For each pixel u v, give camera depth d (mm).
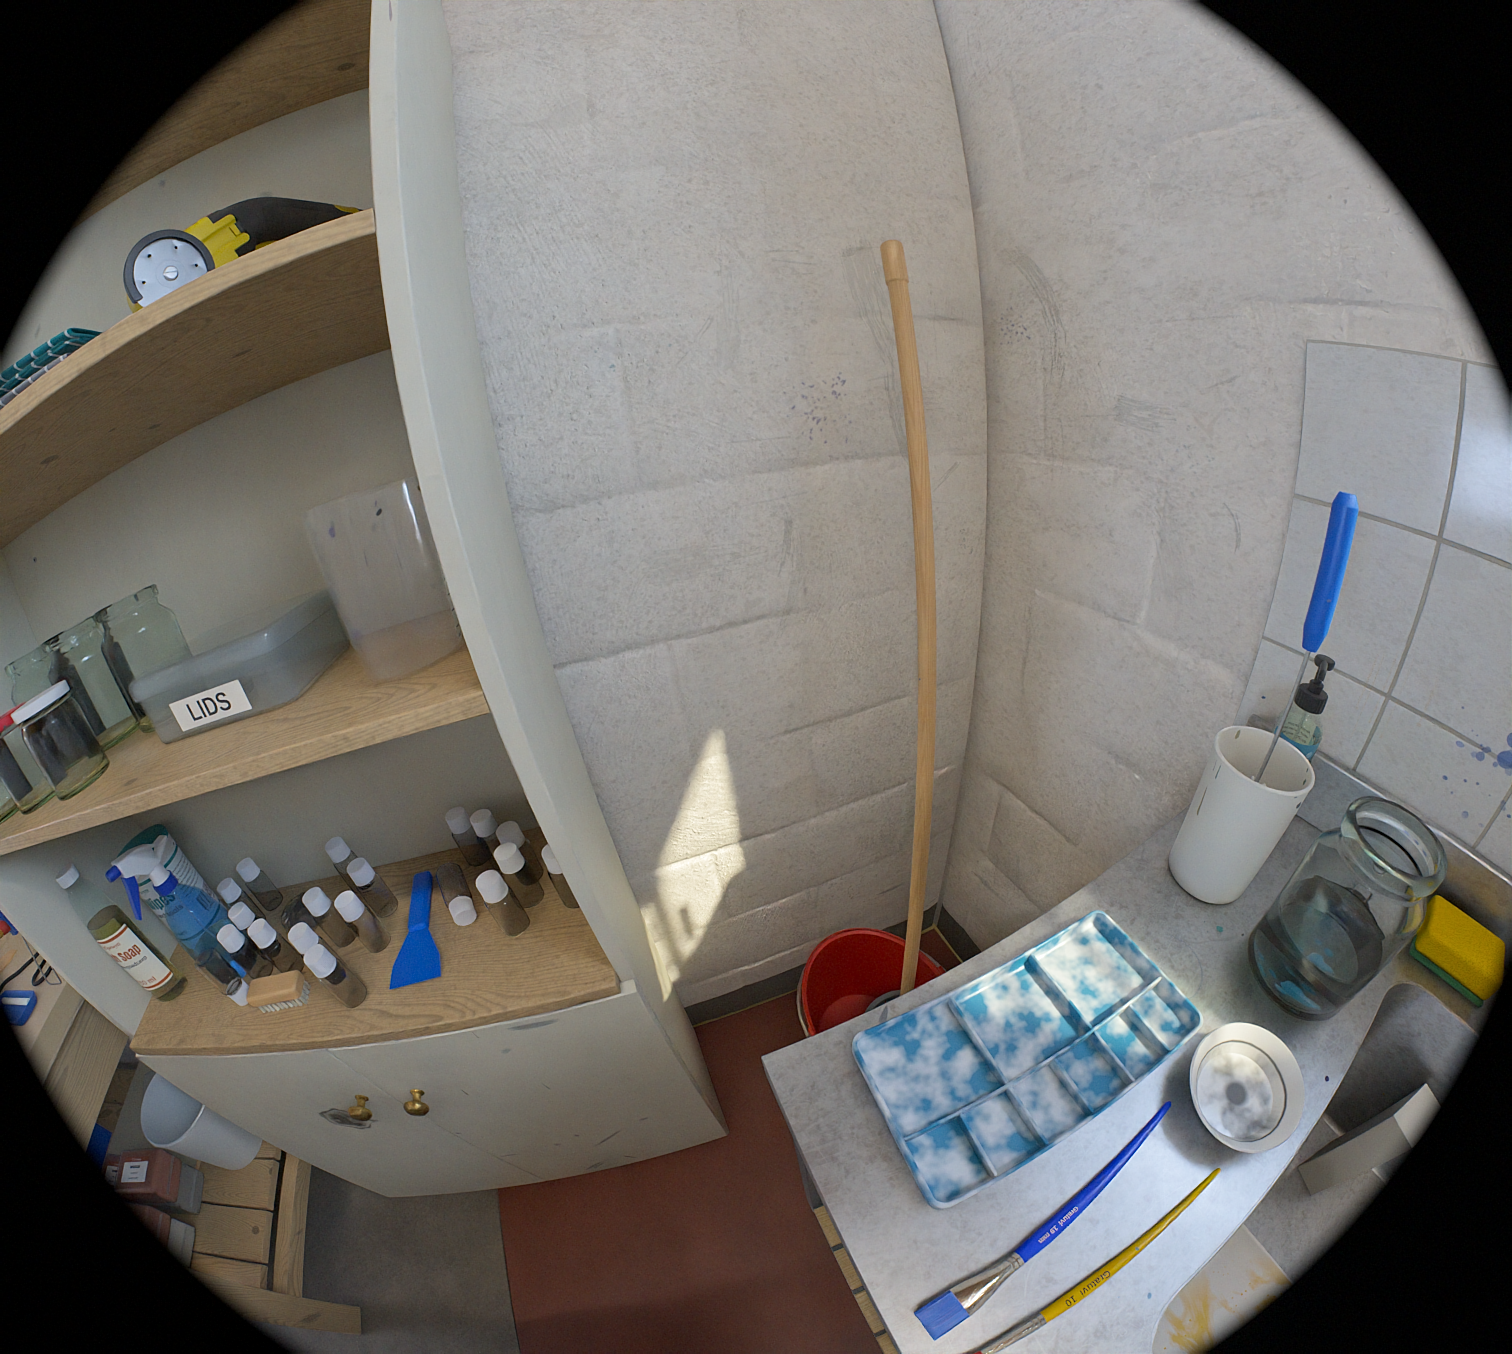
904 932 1215
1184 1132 169
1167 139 247
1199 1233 113
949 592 789
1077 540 605
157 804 242
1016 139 402
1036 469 633
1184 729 502
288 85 172
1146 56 196
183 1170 360
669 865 835
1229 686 431
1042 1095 221
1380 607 244
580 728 671
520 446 502
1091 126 307
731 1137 834
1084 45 239
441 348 268
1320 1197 138
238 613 427
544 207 391
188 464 338
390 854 622
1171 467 438
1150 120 247
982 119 423
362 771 562
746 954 1017
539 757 370
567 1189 721
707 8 301
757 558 658
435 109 220
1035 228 459
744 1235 639
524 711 359
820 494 648
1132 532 516
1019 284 528
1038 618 714
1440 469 160
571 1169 687
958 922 1141
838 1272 554
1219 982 244
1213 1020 222
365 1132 465
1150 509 481
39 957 260
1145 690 552
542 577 575
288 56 138
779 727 785
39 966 228
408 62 141
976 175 494
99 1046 272
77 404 142
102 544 311
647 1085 584
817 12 327
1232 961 253
